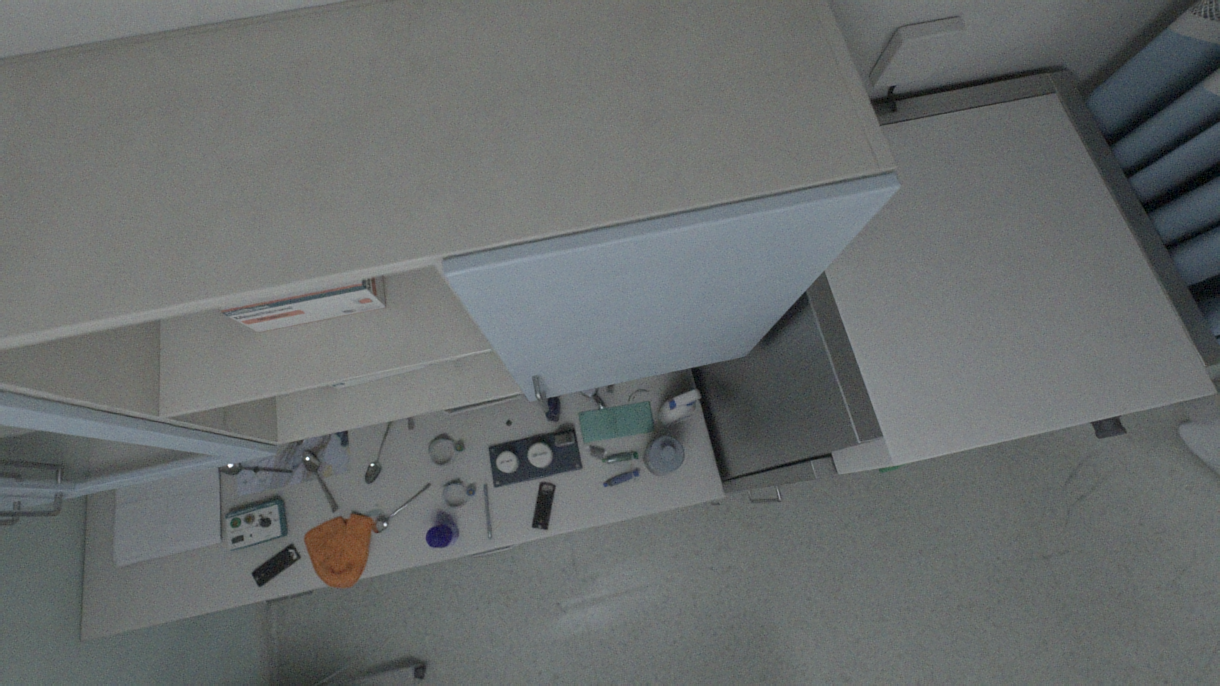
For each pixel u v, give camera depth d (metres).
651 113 0.567
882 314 0.843
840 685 2.254
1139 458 2.507
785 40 0.593
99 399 0.699
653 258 0.582
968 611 2.330
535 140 0.558
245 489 1.607
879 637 2.303
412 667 2.166
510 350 0.775
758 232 0.576
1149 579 2.363
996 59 0.952
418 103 0.571
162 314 0.517
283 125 0.564
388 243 0.526
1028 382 0.812
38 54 0.591
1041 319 0.840
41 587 1.432
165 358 0.815
